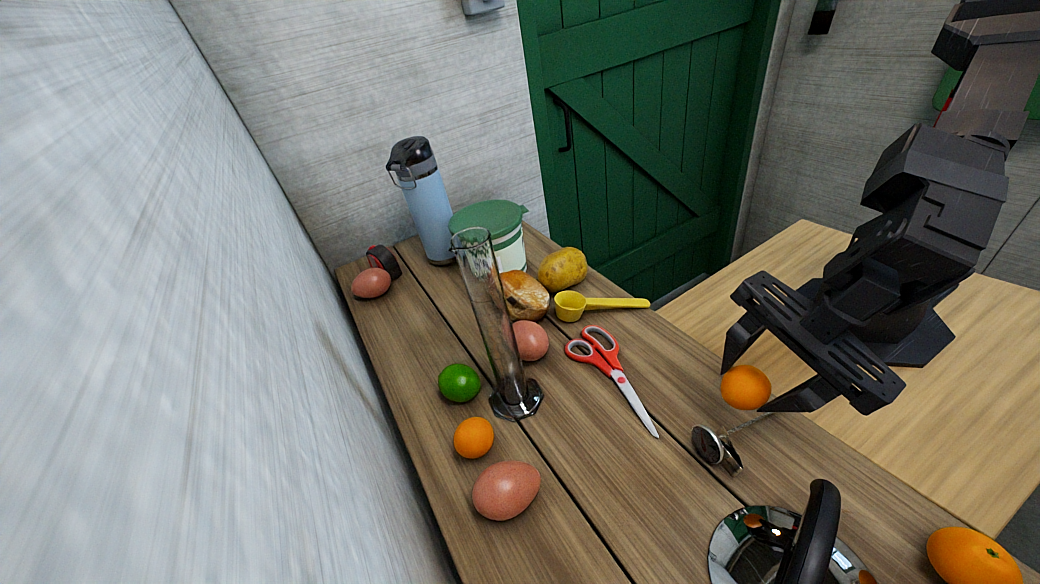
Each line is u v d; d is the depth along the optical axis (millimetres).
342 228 931
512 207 774
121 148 183
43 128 136
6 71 136
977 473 501
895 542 400
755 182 1689
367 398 532
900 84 1187
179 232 195
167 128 267
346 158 865
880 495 431
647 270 1737
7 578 66
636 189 1469
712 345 704
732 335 424
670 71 1292
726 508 441
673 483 469
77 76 182
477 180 1047
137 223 160
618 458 502
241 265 268
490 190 1080
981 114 340
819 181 1475
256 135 768
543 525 456
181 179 239
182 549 100
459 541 456
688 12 1193
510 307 668
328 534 187
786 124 1485
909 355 622
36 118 136
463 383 571
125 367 112
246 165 519
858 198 1395
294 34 728
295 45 735
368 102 836
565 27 1051
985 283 720
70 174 136
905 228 299
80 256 119
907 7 1117
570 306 719
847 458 462
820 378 376
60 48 182
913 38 1130
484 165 1036
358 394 475
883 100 1232
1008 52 373
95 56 215
